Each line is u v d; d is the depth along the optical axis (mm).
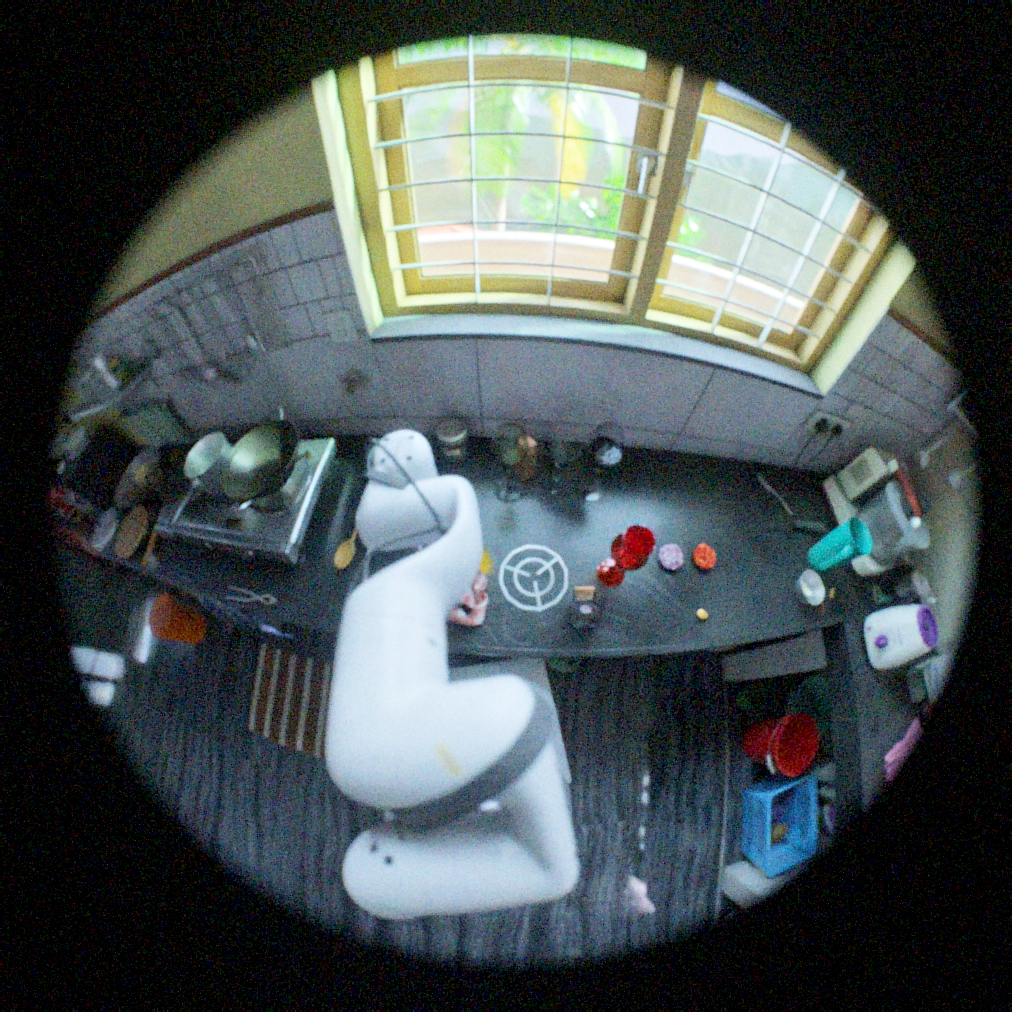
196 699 1066
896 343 423
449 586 268
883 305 375
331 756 131
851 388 599
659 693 1279
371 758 127
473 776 126
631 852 853
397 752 131
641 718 1221
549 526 818
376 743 133
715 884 669
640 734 1180
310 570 732
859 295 436
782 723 890
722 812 886
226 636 1297
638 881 758
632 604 715
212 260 401
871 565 654
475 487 873
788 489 906
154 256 336
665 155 340
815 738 806
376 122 315
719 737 1130
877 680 526
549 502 854
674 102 247
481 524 817
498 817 158
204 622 1296
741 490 894
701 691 1267
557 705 1268
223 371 646
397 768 126
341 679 169
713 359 658
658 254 535
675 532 814
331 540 779
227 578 696
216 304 500
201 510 702
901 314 362
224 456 659
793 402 705
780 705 1131
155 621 982
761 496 885
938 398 486
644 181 409
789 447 869
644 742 1158
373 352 700
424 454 382
